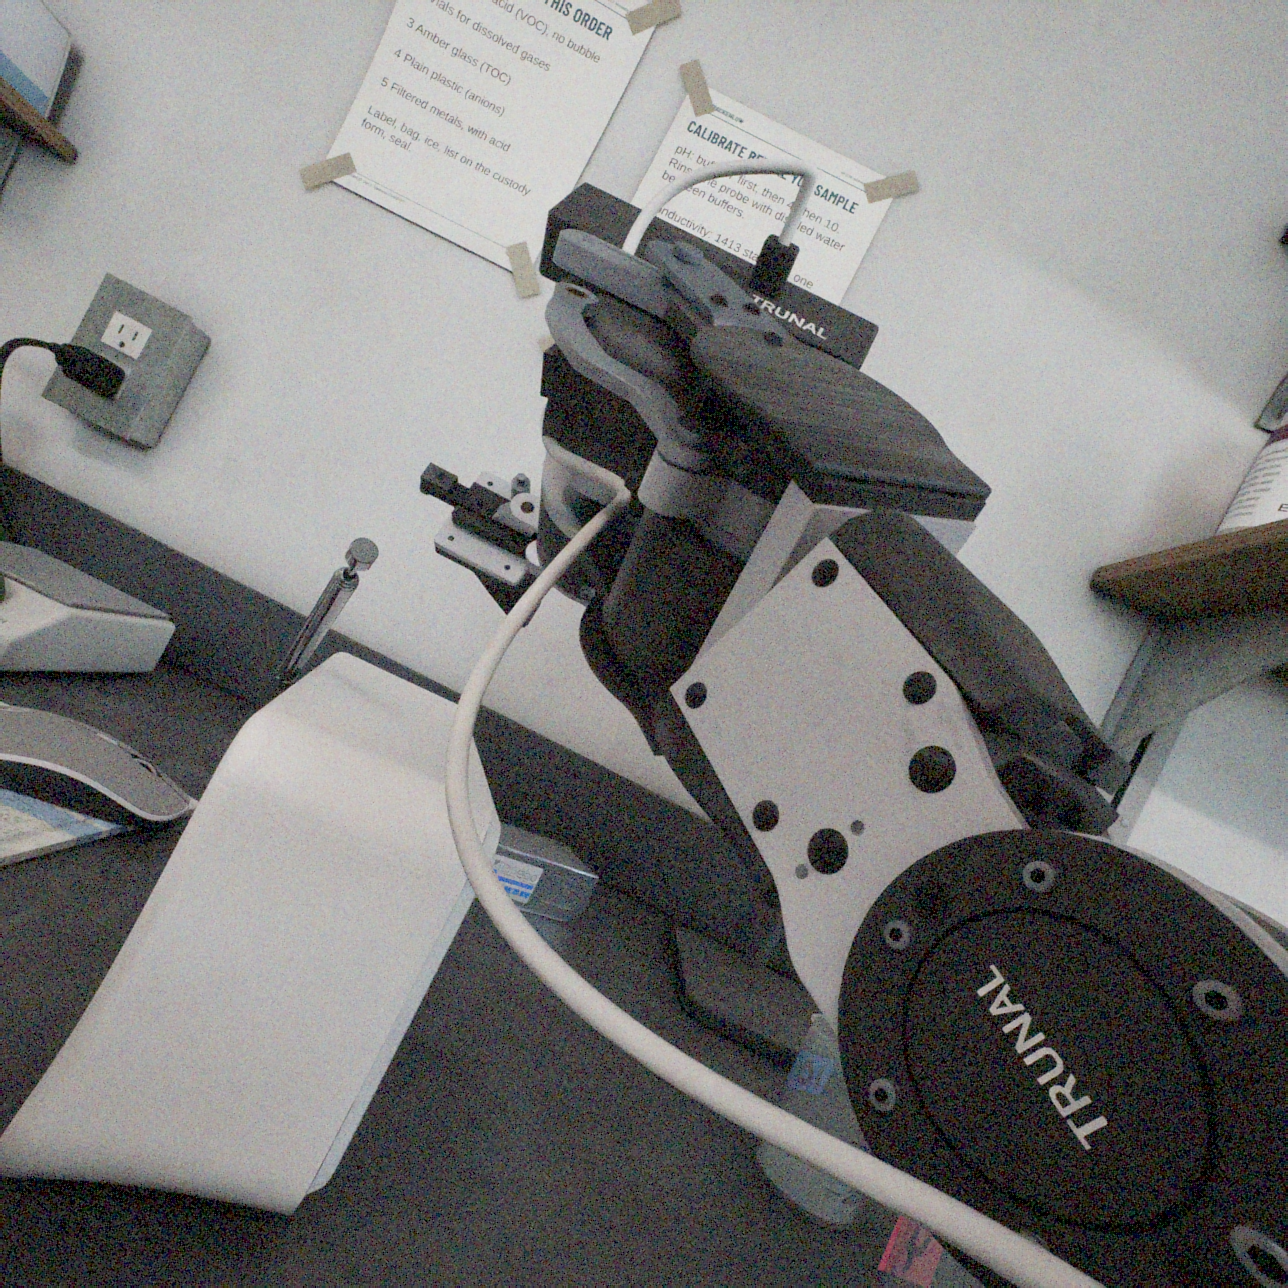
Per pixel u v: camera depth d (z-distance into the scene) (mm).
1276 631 625
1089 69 783
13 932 278
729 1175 348
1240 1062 95
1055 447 772
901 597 143
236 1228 210
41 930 284
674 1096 395
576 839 736
